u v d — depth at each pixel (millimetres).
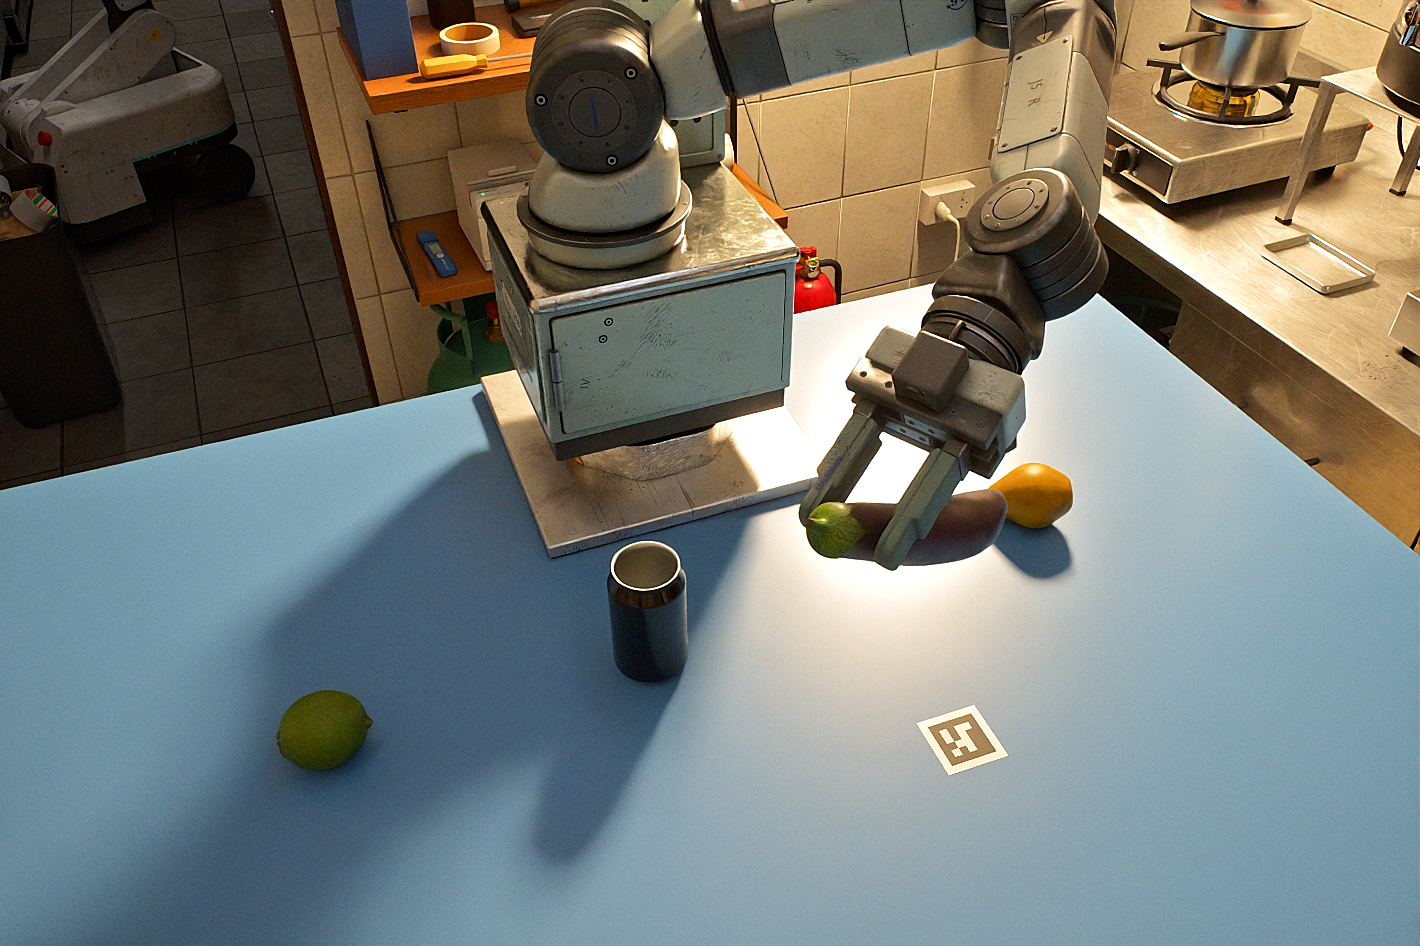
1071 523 1148
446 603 1074
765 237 1075
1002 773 925
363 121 2031
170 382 2900
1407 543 1367
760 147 2208
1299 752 938
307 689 998
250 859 874
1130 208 1697
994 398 659
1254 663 1009
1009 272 685
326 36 1922
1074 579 1089
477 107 2095
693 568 1106
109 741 959
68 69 3391
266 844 884
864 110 2419
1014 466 1216
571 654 1025
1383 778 918
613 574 935
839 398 1311
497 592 1084
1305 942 815
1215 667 1006
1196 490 1184
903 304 1461
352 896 850
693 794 913
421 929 830
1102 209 1696
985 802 905
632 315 1038
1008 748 944
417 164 2116
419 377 2394
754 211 1115
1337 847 872
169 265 3346
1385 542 1123
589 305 1020
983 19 926
